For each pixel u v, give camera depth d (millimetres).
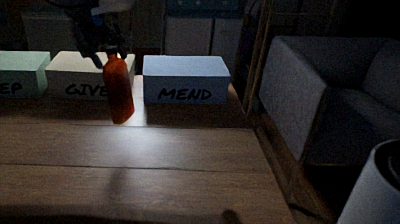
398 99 1615
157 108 1123
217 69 1138
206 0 2856
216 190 784
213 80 1099
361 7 2664
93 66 1158
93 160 878
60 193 773
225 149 924
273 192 779
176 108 1124
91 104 1146
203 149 923
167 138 968
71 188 788
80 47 826
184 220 447
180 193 774
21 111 1101
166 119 1061
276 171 1935
